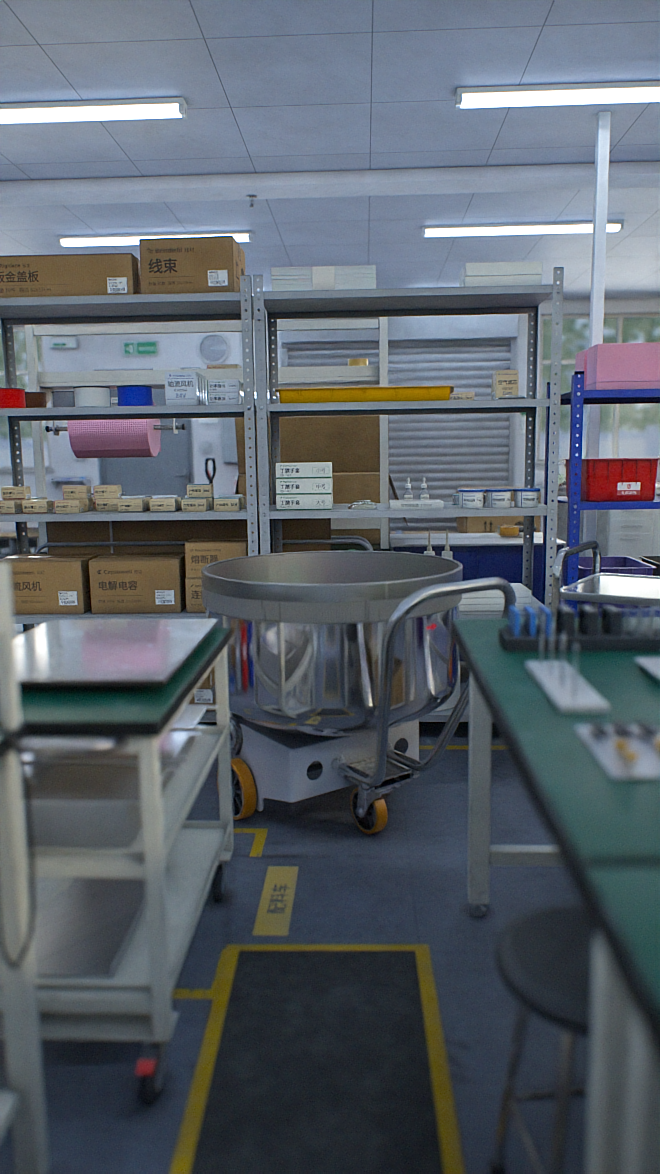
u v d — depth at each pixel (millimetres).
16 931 1300
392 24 2907
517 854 2165
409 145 4048
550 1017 1125
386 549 4145
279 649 2369
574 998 1130
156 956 1530
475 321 8077
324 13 2828
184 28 2913
